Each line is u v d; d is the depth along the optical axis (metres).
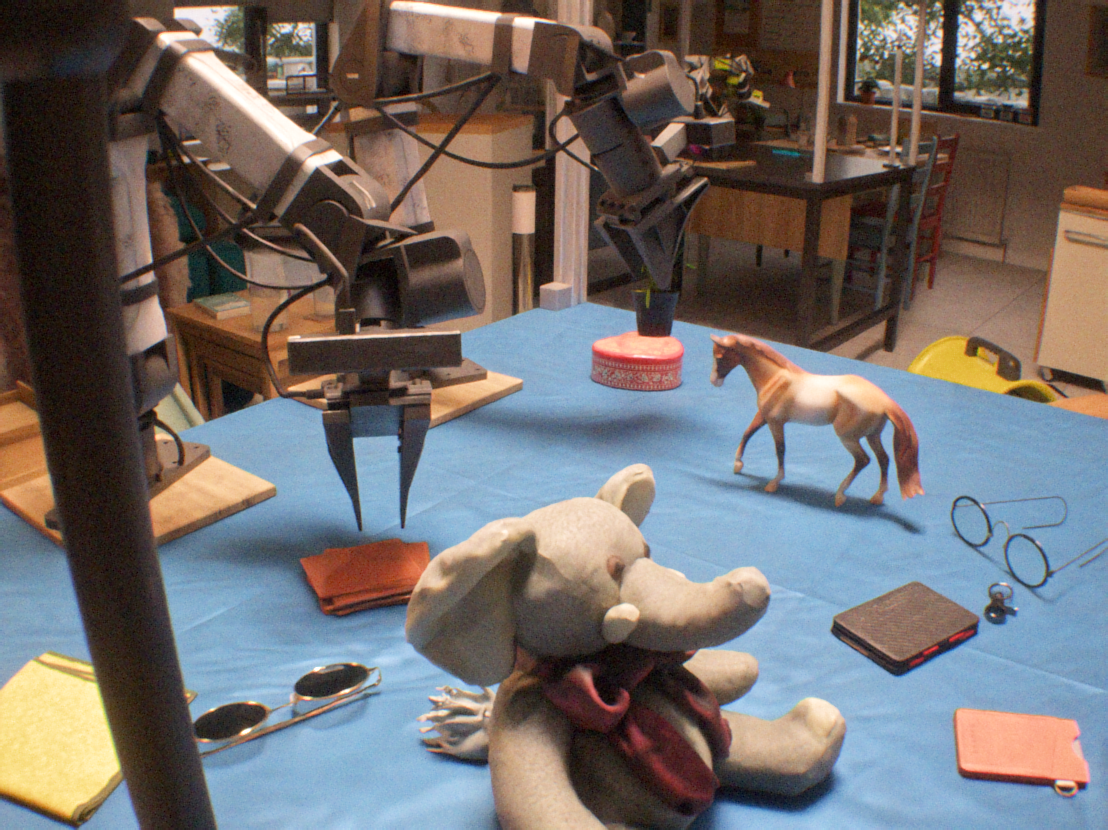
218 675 0.662
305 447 1.046
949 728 0.610
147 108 0.745
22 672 0.635
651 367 1.214
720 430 1.108
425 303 0.763
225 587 0.774
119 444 0.160
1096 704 0.620
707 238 4.929
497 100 5.689
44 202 0.141
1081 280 3.640
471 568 0.442
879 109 6.499
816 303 4.988
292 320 2.680
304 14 7.167
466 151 3.990
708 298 5.019
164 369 0.870
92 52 0.136
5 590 0.745
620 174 0.985
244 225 0.751
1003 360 2.701
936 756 0.584
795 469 1.010
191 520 0.856
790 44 6.802
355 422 0.769
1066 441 1.085
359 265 0.751
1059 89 5.650
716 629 0.458
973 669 0.672
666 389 1.228
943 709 0.630
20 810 0.513
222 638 0.705
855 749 0.596
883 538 0.867
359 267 0.778
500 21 0.962
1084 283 3.634
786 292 5.187
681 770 0.478
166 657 0.178
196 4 6.423
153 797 0.184
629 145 0.969
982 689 0.648
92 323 0.151
